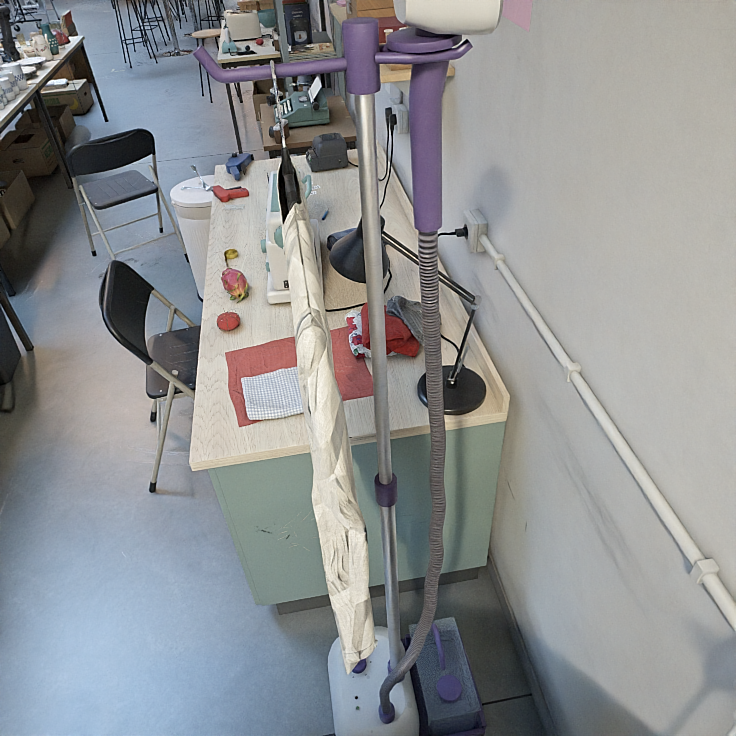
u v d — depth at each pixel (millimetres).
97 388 2723
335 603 722
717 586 734
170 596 1911
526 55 1084
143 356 1831
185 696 1675
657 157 749
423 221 665
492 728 1569
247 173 2609
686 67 673
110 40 8781
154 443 2436
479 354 1514
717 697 792
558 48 961
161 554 2033
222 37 4935
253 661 1739
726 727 782
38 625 1862
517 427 1445
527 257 1222
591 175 917
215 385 1534
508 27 1146
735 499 698
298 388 1485
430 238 682
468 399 1414
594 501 1078
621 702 1091
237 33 4727
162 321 3106
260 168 2645
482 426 1428
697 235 696
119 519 2155
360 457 1428
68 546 2079
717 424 711
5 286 3339
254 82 6004
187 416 2547
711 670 797
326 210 2282
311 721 1607
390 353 1577
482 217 1455
